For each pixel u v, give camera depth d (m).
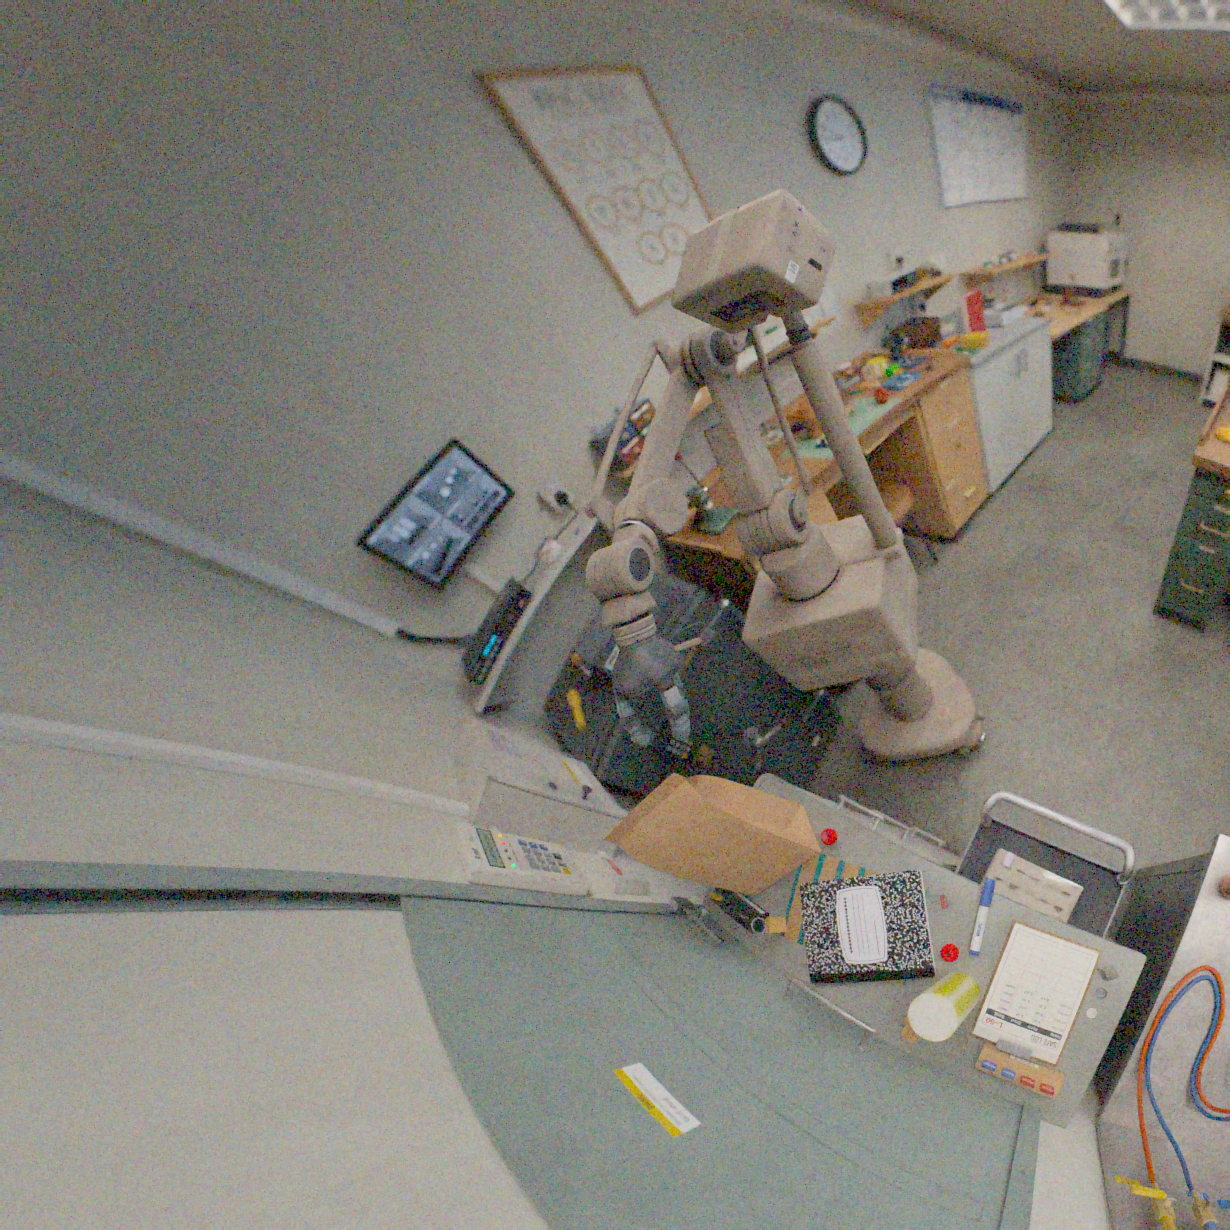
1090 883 0.921
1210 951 0.706
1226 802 1.705
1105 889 0.917
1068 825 0.880
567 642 0.801
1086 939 0.669
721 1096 0.274
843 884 0.674
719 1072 0.306
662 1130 0.179
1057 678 1.870
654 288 0.406
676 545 0.993
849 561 0.813
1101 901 0.909
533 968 0.202
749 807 0.572
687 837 0.455
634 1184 0.114
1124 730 1.798
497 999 0.136
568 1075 0.147
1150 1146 0.550
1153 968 0.831
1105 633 1.945
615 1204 0.090
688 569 1.208
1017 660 1.898
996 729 1.795
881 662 0.982
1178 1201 0.394
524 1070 0.114
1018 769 1.743
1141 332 2.548
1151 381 2.822
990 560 2.087
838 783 1.717
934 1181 0.319
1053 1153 0.480
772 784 0.742
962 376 1.385
